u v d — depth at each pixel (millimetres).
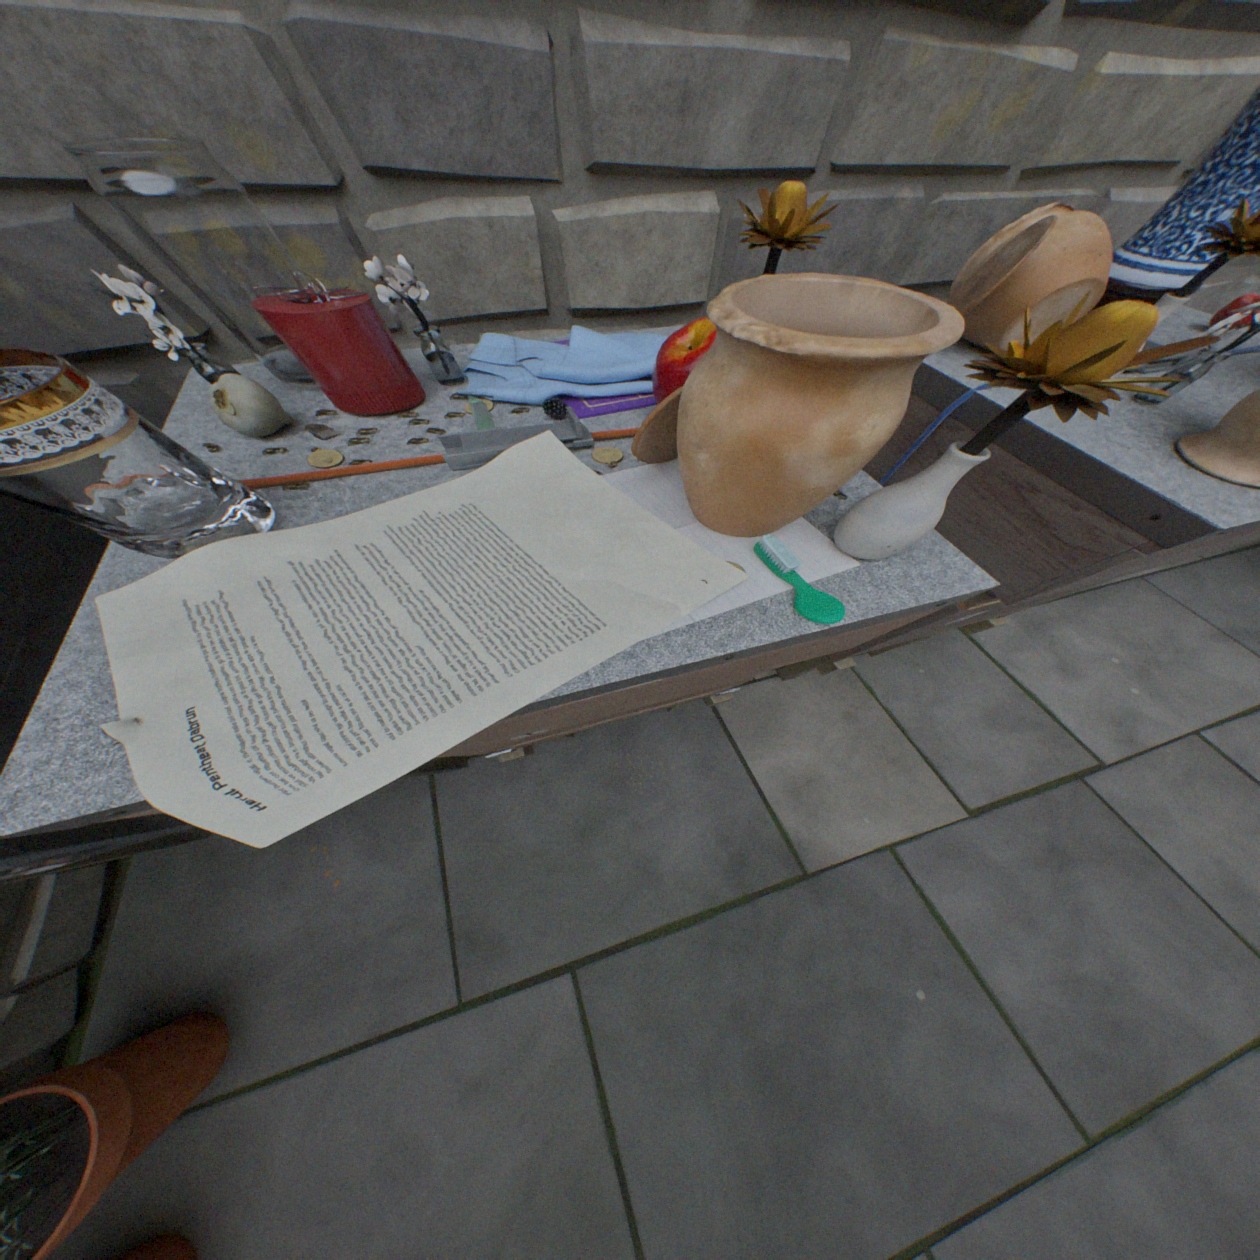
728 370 132
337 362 243
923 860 822
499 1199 566
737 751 945
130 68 278
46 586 272
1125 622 1193
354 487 238
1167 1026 688
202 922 734
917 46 371
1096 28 398
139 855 791
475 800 865
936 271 587
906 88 396
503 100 337
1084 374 110
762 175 436
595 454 261
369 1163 582
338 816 840
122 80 281
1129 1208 576
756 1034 669
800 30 349
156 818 280
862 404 128
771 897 779
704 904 769
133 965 698
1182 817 883
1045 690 1055
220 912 743
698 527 225
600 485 242
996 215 532
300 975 696
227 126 311
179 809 141
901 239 542
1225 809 895
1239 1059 668
